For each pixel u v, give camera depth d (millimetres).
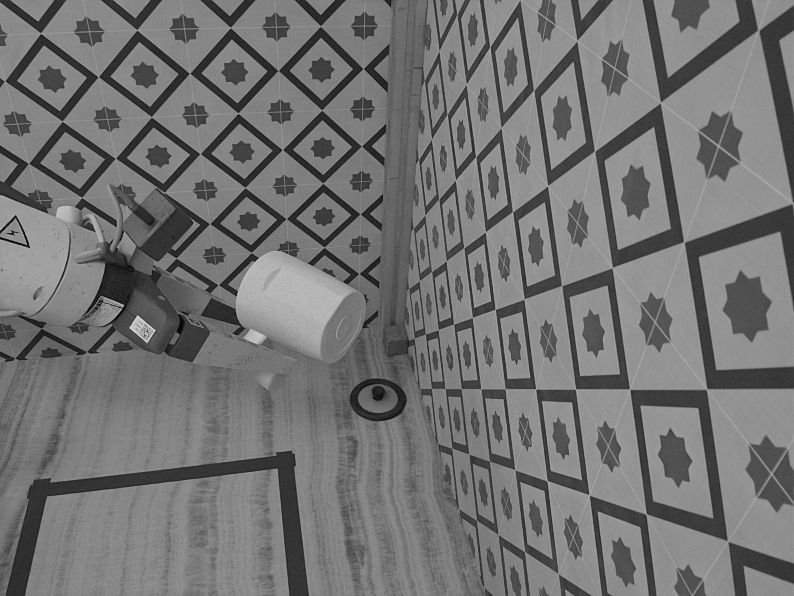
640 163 402
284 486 920
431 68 845
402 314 1145
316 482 928
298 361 1121
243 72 878
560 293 530
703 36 333
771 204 299
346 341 652
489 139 660
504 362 674
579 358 507
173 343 503
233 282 1080
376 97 938
